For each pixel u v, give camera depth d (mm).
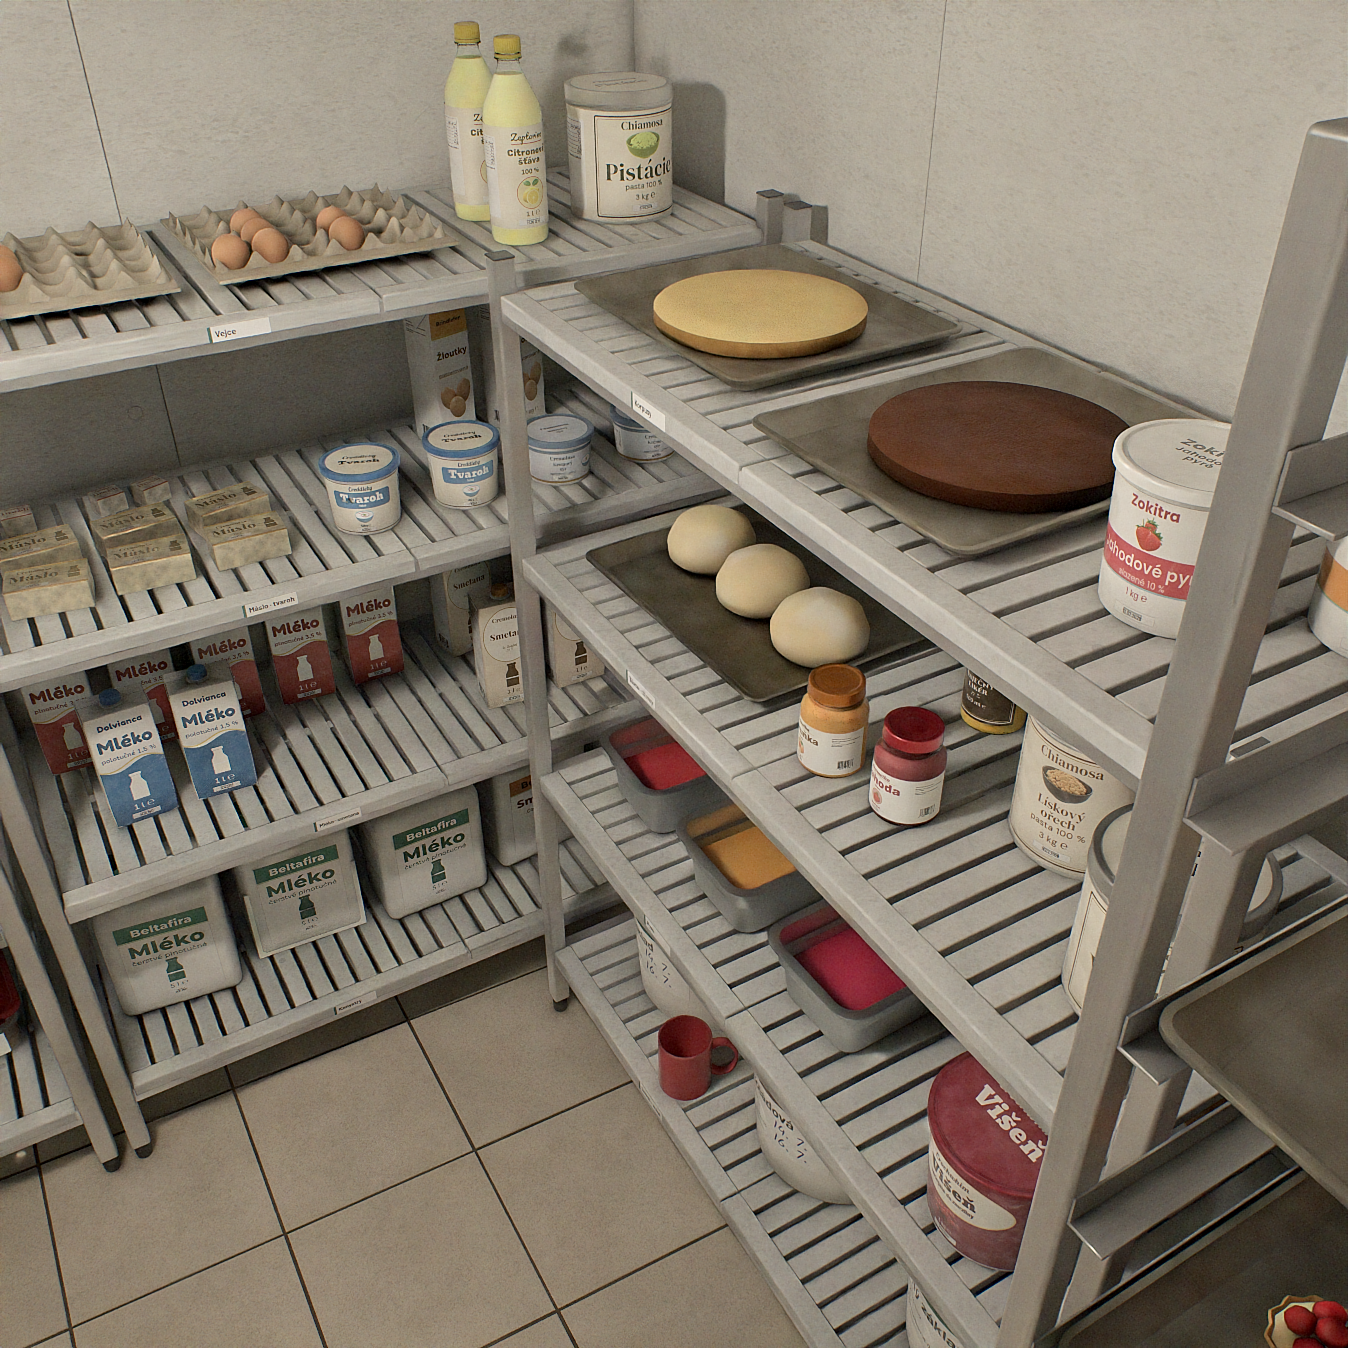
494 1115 2101
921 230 1600
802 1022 1577
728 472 1186
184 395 1977
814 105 1711
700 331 1380
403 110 1934
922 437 1159
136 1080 1965
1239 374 1261
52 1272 1882
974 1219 1278
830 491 1135
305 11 1802
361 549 1770
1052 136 1377
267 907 2115
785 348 1363
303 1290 1861
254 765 1987
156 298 1539
